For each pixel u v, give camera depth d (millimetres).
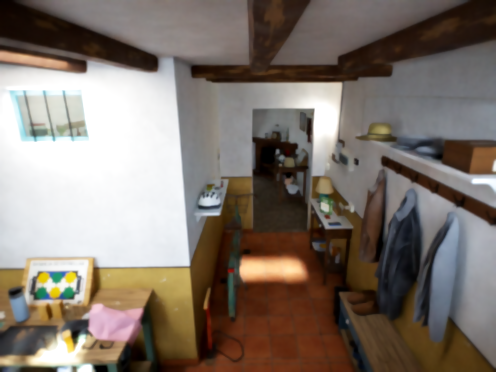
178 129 1907
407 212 2004
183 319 2352
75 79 1807
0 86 1811
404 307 2200
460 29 766
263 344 2695
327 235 3314
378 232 2449
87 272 2113
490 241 1401
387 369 1962
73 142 1938
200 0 706
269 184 7410
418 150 1560
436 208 1809
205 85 3061
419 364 2009
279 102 4252
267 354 2591
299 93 4220
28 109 1870
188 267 2211
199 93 2697
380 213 2428
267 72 2341
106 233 2117
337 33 1104
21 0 693
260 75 2354
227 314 3061
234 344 2696
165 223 2102
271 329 2865
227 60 2010
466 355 1565
